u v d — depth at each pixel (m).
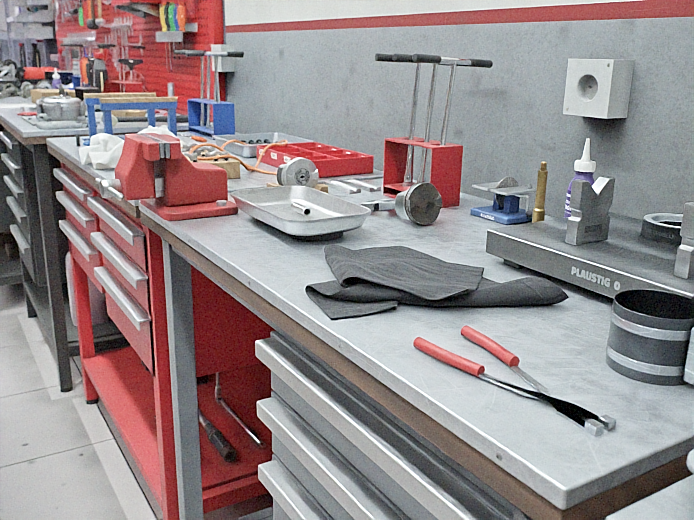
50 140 2.052
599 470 0.462
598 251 0.816
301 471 0.868
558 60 1.141
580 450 0.486
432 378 0.590
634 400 0.558
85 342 2.251
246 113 2.256
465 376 0.594
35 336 2.853
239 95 2.285
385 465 0.638
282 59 1.986
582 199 0.826
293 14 1.894
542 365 0.618
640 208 1.047
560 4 1.122
